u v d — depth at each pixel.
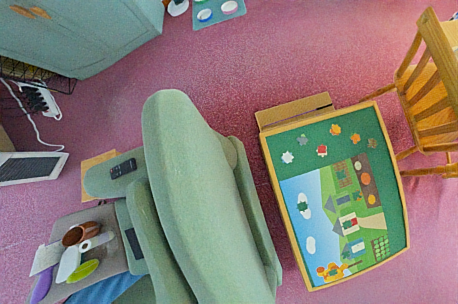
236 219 0.525
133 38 1.240
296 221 0.612
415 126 0.782
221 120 1.260
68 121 1.287
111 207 0.796
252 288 0.328
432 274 1.013
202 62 1.341
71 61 1.157
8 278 1.067
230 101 1.282
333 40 1.360
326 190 0.628
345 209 0.615
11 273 1.071
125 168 0.589
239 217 0.608
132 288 0.615
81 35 1.011
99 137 1.253
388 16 1.422
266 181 1.189
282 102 1.276
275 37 1.367
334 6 1.426
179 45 1.378
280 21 1.393
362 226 0.602
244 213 0.829
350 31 1.377
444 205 1.117
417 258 1.045
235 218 0.513
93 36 1.037
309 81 1.300
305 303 1.015
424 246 1.062
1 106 1.318
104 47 1.142
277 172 0.643
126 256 0.748
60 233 0.769
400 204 0.613
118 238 0.759
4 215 1.143
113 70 1.374
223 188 0.475
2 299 1.048
